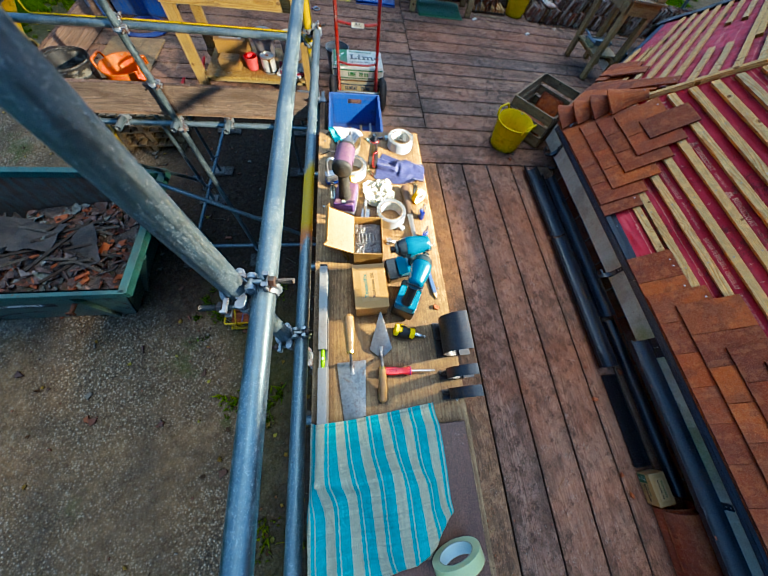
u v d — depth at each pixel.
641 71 2.294
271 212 0.649
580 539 1.364
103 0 1.561
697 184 1.618
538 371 1.704
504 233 2.131
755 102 1.558
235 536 0.403
